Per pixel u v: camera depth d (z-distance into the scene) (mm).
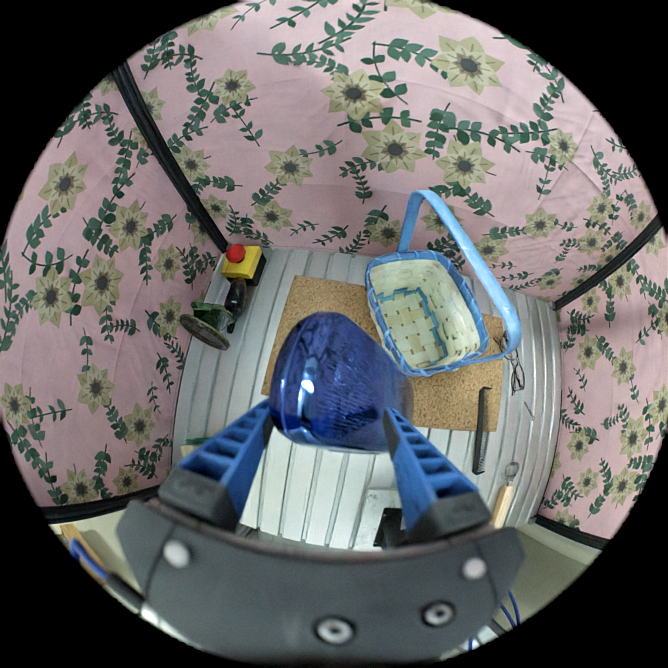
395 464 84
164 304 319
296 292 423
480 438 318
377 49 68
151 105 88
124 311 226
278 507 306
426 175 230
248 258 396
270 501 310
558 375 339
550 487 240
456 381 358
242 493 58
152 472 265
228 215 365
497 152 149
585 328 267
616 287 153
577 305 298
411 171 231
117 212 161
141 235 225
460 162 190
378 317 271
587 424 205
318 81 119
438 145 178
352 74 107
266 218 372
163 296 312
